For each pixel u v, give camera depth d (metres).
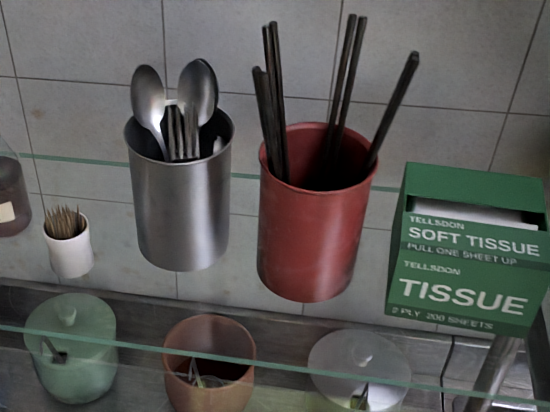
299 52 0.840
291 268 0.658
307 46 0.832
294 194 0.599
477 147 0.875
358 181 0.626
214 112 0.677
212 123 0.697
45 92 0.955
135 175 0.666
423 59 0.814
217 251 0.721
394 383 0.621
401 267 0.626
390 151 0.905
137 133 0.694
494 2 0.755
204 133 0.712
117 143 0.988
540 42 0.773
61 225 0.695
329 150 0.662
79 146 1.006
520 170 0.885
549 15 0.752
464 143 0.875
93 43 0.889
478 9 0.763
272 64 0.604
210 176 0.647
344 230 0.625
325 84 0.861
